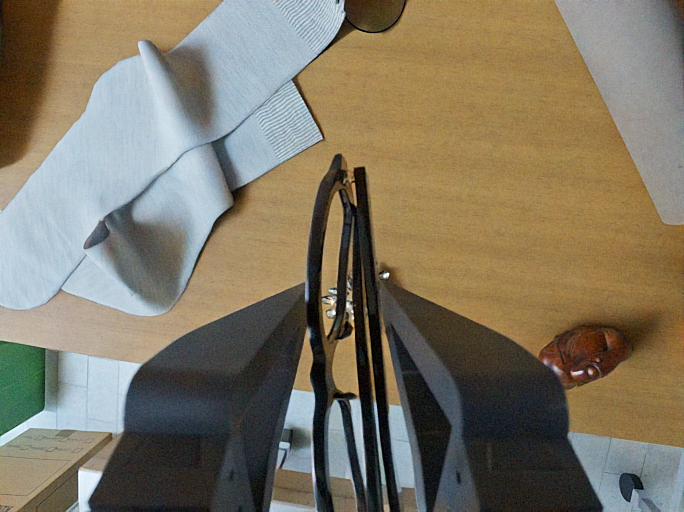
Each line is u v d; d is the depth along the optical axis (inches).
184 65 11.33
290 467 45.39
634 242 10.87
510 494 2.39
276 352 3.85
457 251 11.34
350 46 10.96
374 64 10.96
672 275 10.87
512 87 10.70
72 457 42.07
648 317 11.06
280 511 11.49
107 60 11.64
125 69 11.53
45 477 38.84
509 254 11.22
